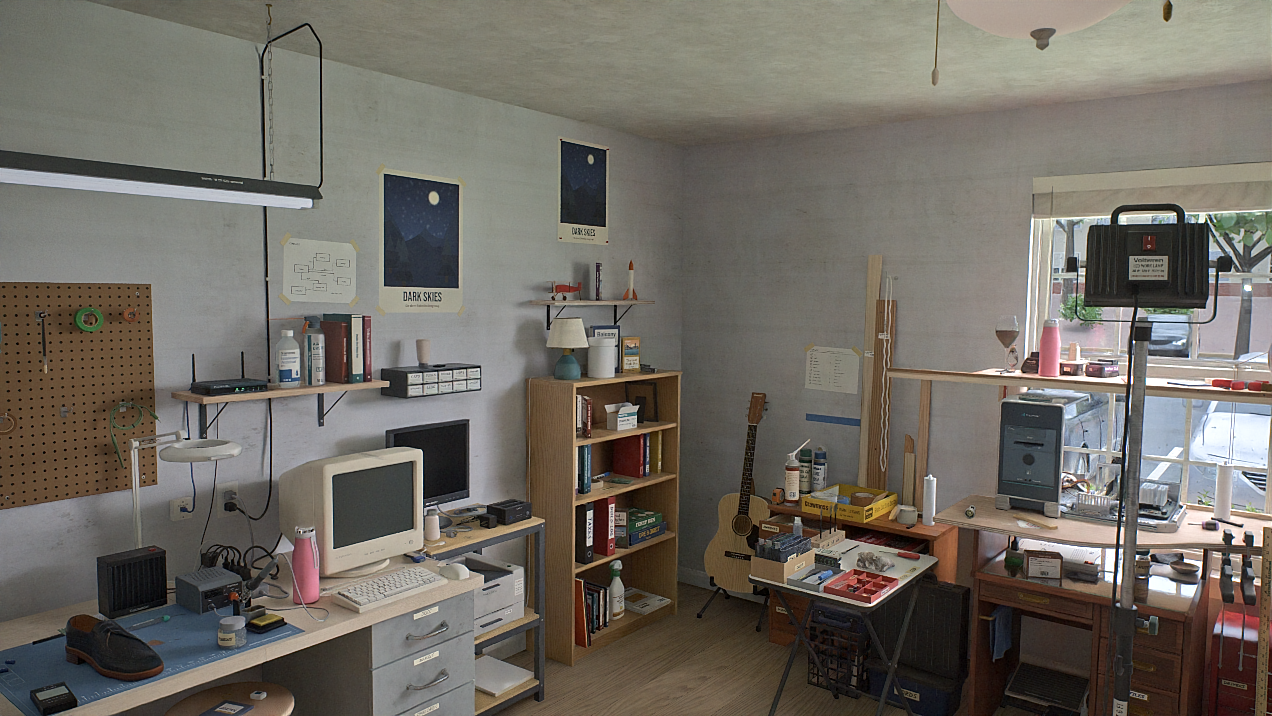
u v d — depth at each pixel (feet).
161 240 8.479
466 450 11.060
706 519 15.494
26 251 7.594
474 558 11.235
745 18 8.126
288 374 9.011
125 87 8.147
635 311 14.516
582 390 13.458
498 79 10.604
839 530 11.216
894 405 13.201
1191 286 5.525
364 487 8.658
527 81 10.689
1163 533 9.614
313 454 9.919
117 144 8.120
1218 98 10.459
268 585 8.489
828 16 8.038
